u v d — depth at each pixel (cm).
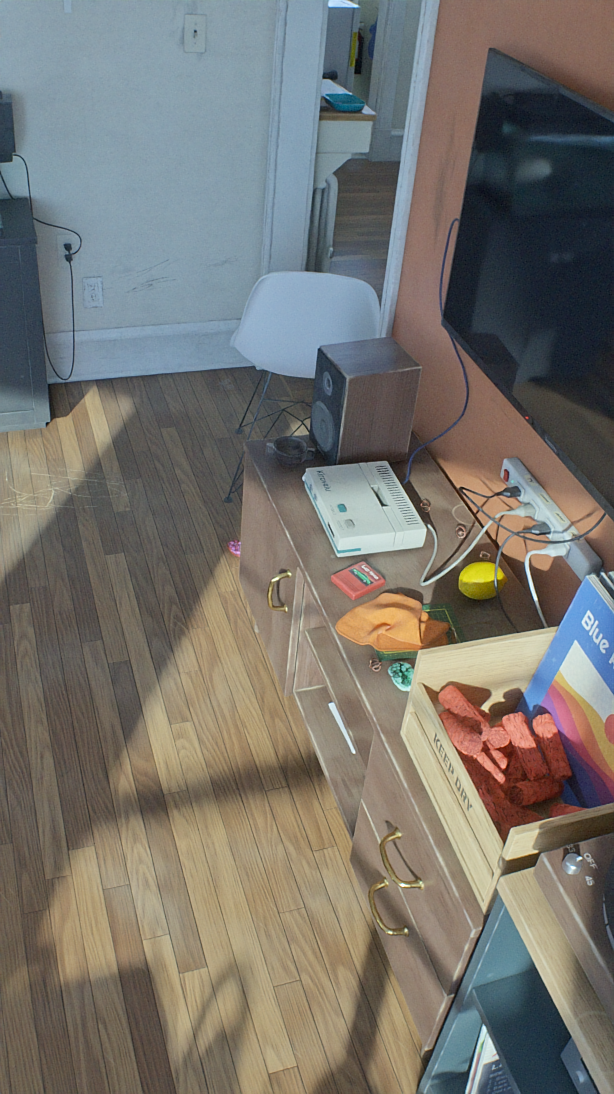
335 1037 178.2
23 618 257.6
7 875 198.3
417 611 182.6
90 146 306.3
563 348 162.9
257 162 327.3
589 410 158.1
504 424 200.5
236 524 297.3
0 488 300.9
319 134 335.0
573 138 151.3
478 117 178.7
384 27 542.8
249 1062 173.1
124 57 292.5
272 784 223.2
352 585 189.6
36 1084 166.0
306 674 221.4
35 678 241.6
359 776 206.4
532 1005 139.1
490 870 135.8
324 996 184.4
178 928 193.0
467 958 142.7
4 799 212.9
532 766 148.8
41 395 315.9
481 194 181.9
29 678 241.4
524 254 170.5
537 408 173.6
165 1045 174.1
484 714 151.5
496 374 186.2
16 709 233.3
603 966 108.4
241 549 247.0
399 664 174.1
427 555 201.2
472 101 194.0
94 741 228.1
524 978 142.4
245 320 268.9
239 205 335.0
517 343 177.1
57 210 315.8
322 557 197.7
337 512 200.6
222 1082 169.8
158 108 305.6
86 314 342.1
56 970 183.4
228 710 239.4
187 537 290.3
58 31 281.7
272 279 254.6
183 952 189.0
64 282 332.1
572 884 116.6
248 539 238.2
